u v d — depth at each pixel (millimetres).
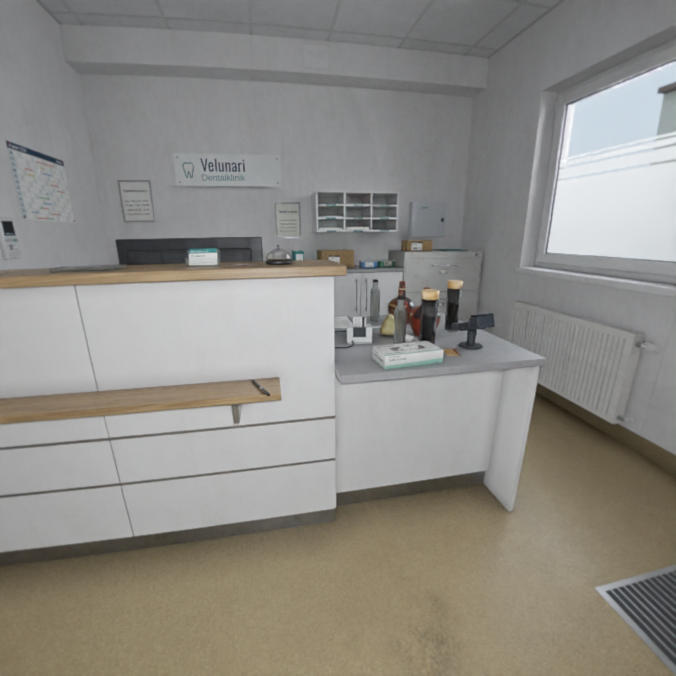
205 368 1172
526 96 2567
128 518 1281
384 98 3085
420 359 1234
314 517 1470
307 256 3364
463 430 1573
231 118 2907
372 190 3300
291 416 1286
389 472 1561
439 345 1462
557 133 2446
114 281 942
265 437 1291
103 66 2515
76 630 1055
